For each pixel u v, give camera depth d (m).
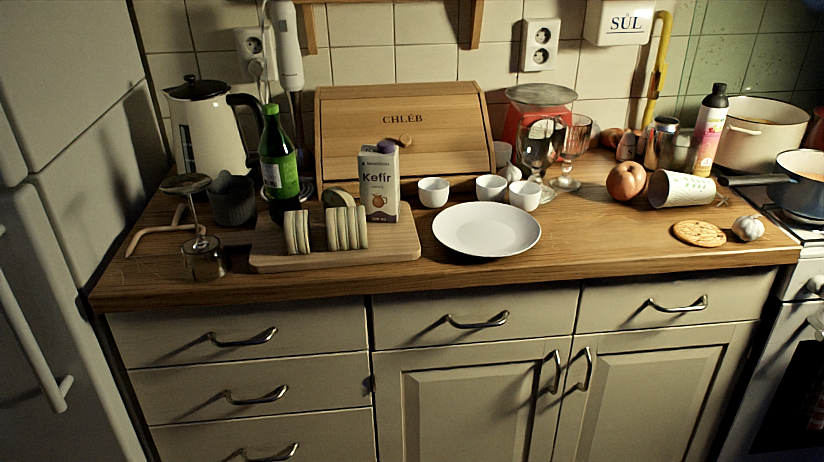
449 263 0.983
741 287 1.090
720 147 1.297
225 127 1.153
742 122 1.238
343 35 1.307
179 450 1.153
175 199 1.197
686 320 1.119
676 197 1.107
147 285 0.933
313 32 1.256
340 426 1.168
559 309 1.067
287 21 1.144
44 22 0.880
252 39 1.263
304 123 1.405
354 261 0.973
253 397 1.098
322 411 1.142
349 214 0.971
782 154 1.182
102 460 1.079
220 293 0.933
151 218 1.128
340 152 1.176
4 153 0.763
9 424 1.005
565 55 1.389
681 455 1.362
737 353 1.186
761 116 1.385
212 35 1.275
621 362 1.165
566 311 1.072
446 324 1.056
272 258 0.968
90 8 1.035
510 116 1.341
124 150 1.143
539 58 1.364
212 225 1.102
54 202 0.875
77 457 1.067
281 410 1.125
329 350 1.057
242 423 1.132
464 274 0.968
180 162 1.173
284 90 1.227
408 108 1.235
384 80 1.371
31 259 0.840
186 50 1.286
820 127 1.332
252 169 1.258
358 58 1.337
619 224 1.094
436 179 1.167
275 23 1.148
